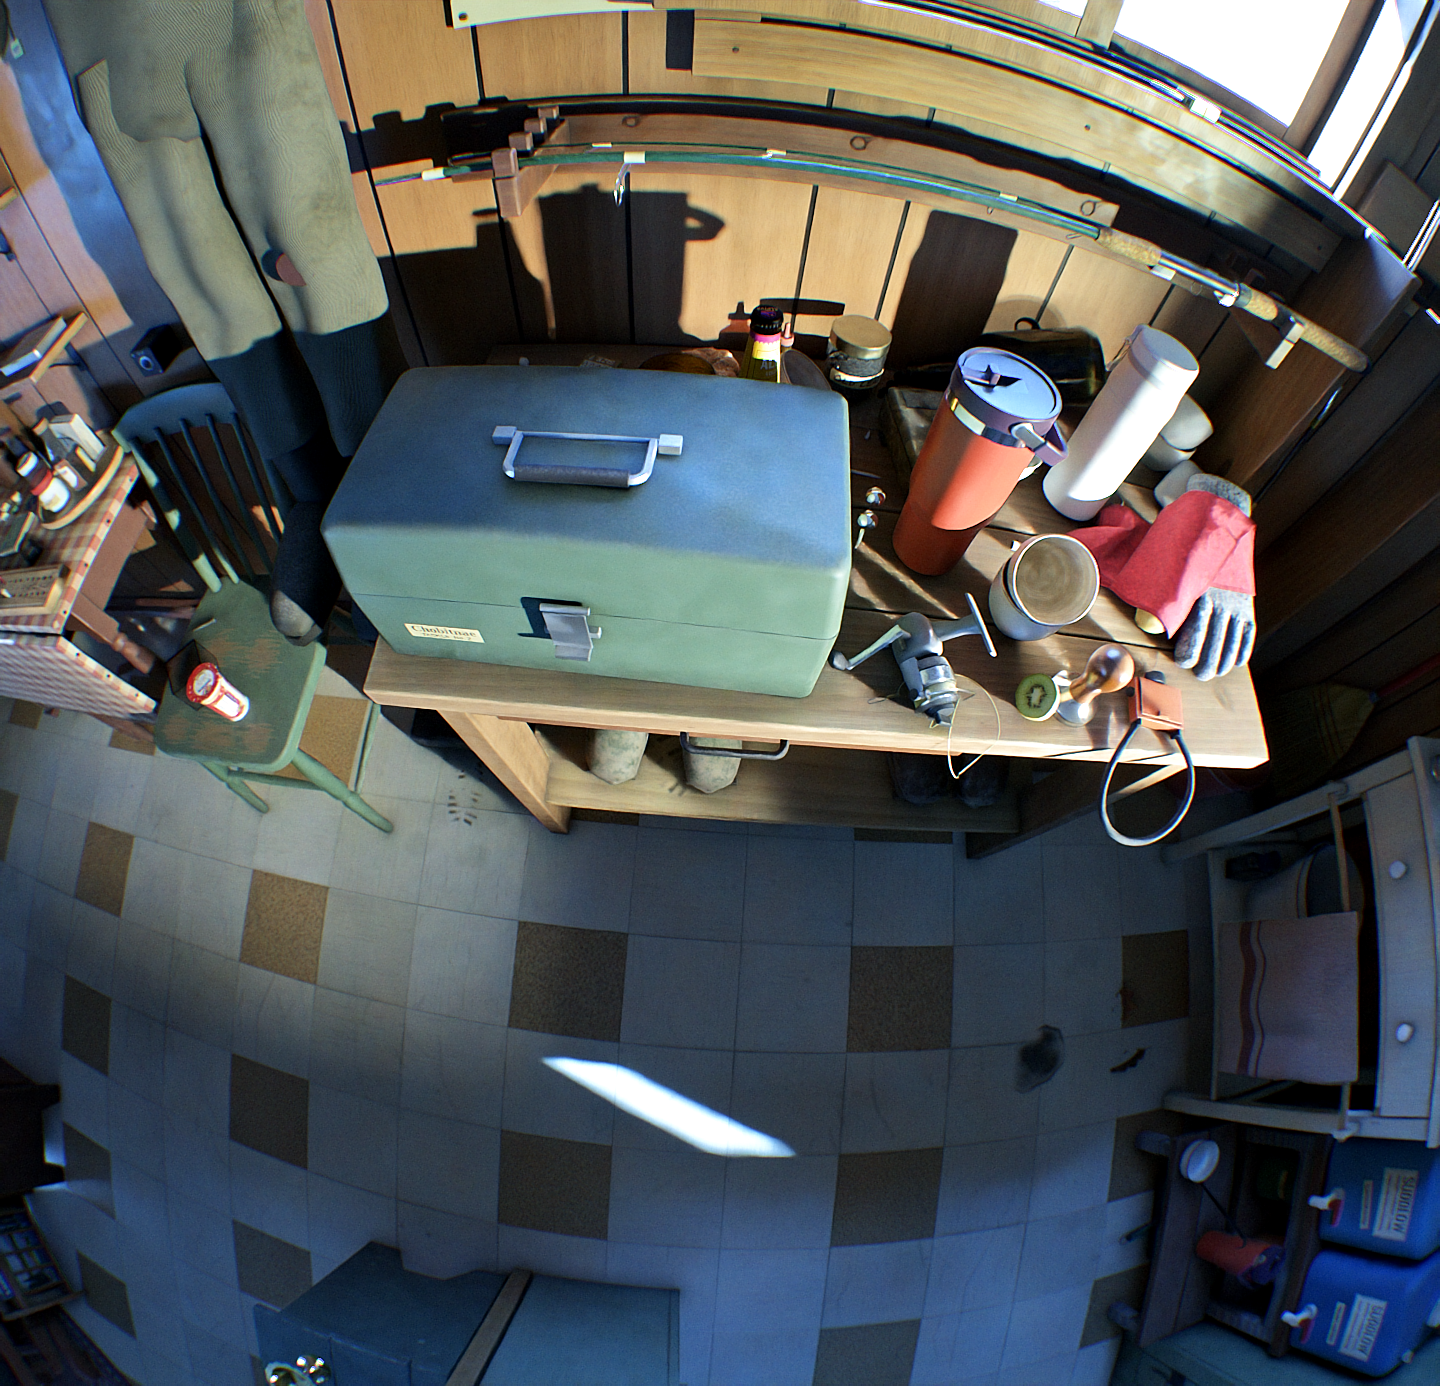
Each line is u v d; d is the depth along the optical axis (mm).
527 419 451
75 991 1021
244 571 1306
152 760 1301
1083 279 592
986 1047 1190
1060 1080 1157
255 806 1235
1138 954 1274
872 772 1150
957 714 586
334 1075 1073
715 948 1256
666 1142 1090
